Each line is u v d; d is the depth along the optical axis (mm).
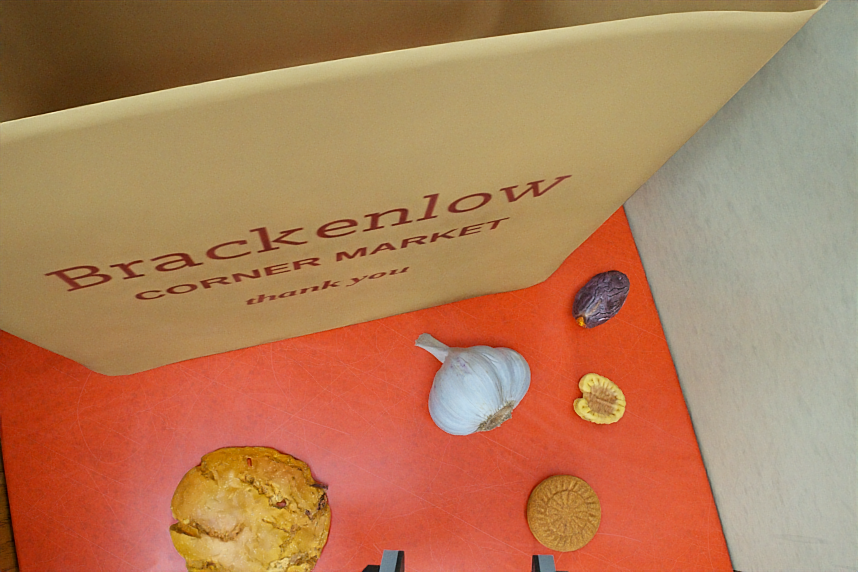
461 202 260
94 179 171
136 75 418
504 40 158
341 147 191
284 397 411
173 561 378
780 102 302
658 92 206
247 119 163
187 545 370
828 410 309
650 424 432
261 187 203
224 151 176
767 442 362
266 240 247
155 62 410
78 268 227
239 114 160
